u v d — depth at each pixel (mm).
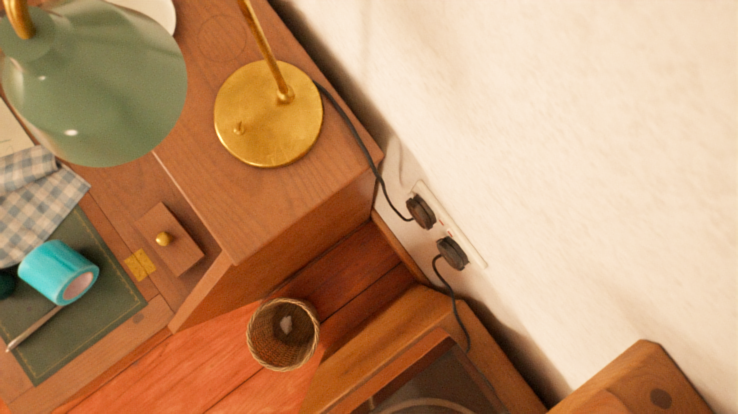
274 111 525
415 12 295
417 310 1033
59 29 249
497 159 335
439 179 515
